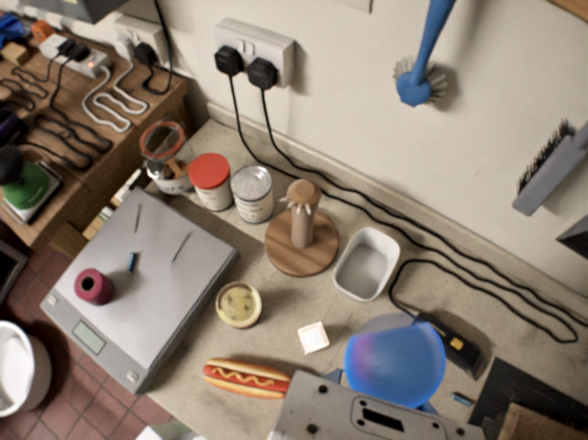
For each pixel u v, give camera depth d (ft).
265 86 1.966
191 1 1.970
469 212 2.158
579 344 2.051
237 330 2.160
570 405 1.863
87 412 4.091
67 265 5.026
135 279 2.137
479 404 1.918
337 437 0.585
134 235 2.270
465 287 2.266
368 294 2.251
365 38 1.597
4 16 3.124
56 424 3.983
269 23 1.831
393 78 1.550
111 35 2.759
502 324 2.146
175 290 2.109
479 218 2.143
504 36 1.197
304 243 2.264
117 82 2.584
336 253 2.325
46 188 2.066
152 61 2.429
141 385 1.873
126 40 2.397
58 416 4.035
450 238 2.403
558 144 1.248
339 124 2.218
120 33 2.423
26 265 5.012
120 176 2.706
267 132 2.640
